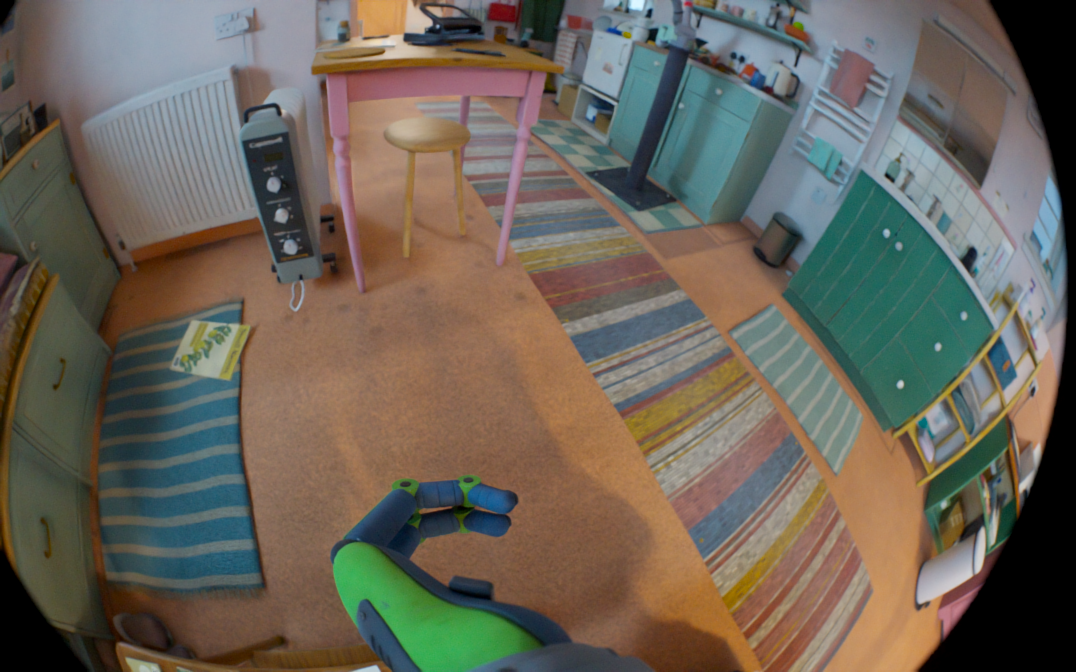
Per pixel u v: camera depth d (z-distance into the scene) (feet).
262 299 3.463
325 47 2.511
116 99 1.942
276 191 2.624
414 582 0.272
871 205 3.056
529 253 4.688
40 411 0.881
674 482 2.656
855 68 3.037
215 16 2.136
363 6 14.128
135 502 1.484
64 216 1.772
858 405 3.414
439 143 3.335
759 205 6.277
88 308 2.266
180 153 2.771
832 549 1.901
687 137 6.130
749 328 4.250
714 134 5.517
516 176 3.529
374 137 6.929
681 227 5.983
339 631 1.464
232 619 1.213
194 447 2.110
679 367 3.637
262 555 1.716
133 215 2.796
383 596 0.248
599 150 8.101
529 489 2.552
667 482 2.656
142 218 2.907
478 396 3.117
